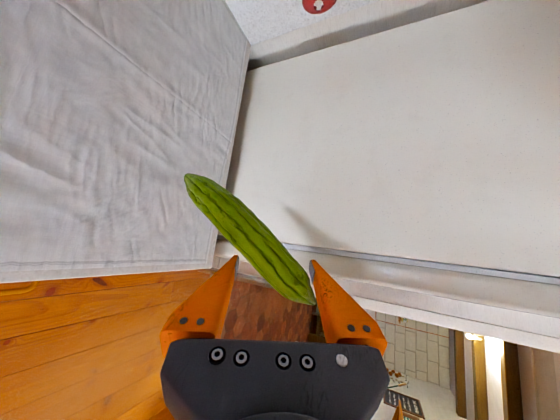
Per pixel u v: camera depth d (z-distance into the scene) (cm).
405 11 55.0
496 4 45.7
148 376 130.6
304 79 62.8
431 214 42.1
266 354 10.2
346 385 9.2
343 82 57.1
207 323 12.0
